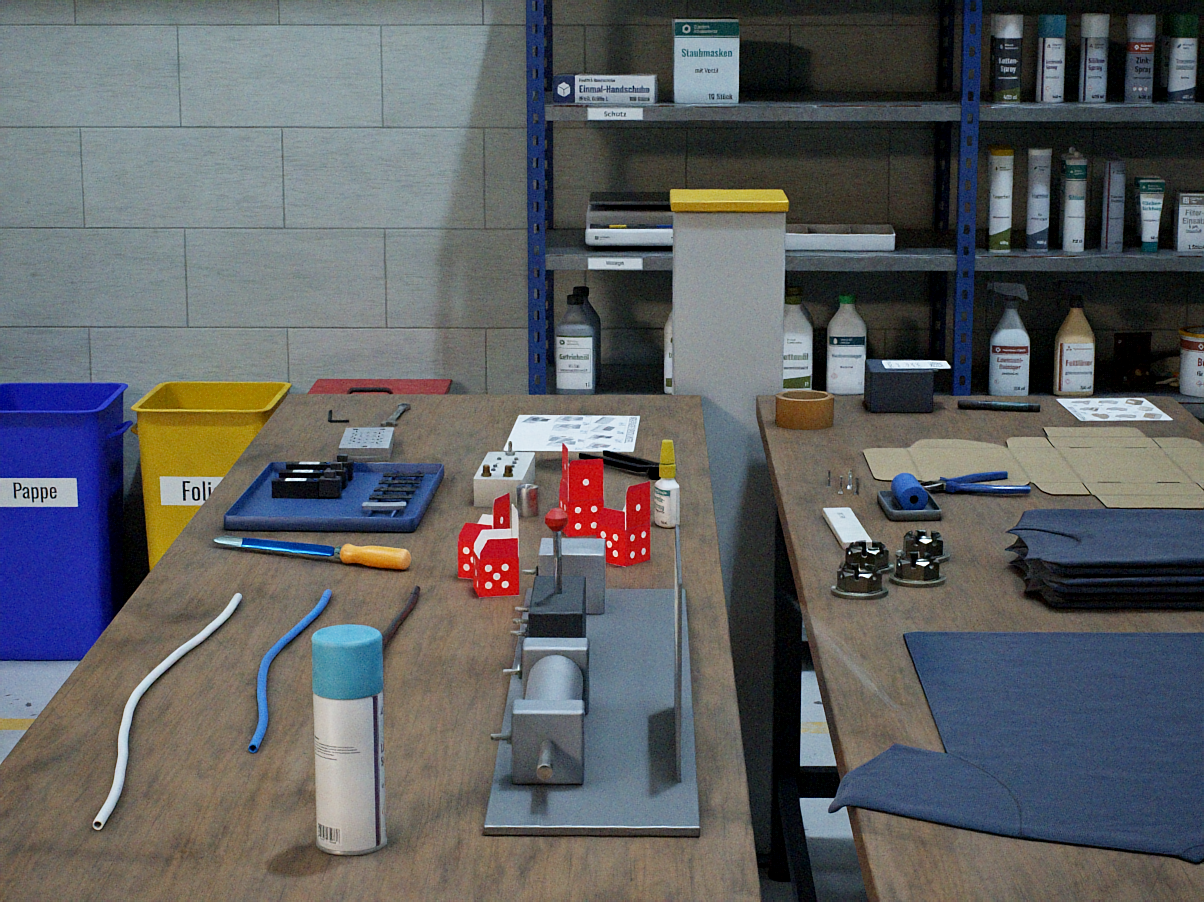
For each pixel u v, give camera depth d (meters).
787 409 4.118
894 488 3.538
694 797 2.331
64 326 6.146
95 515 5.823
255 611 3.010
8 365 6.168
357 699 2.183
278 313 6.131
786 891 4.478
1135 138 6.010
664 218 5.727
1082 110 5.506
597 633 2.879
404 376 6.159
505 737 2.373
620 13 5.967
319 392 5.916
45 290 6.128
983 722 2.570
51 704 2.646
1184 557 3.011
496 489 3.552
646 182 6.050
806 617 3.044
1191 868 2.180
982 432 4.092
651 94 5.551
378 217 6.078
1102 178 6.031
